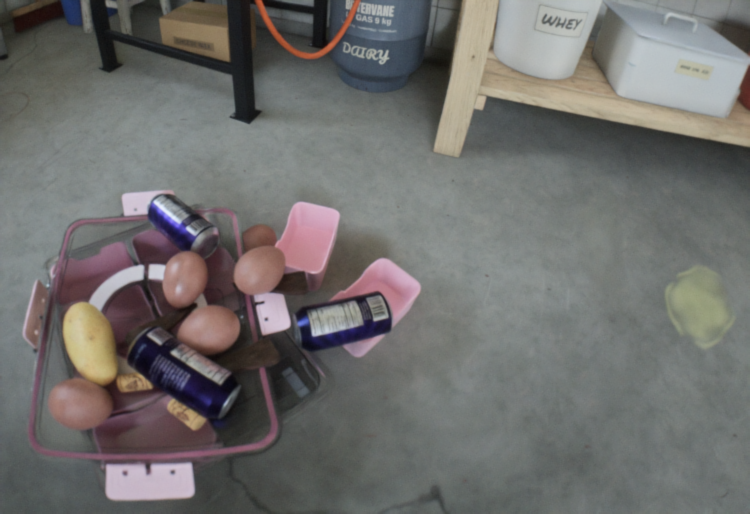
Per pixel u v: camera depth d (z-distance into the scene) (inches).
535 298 18.05
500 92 28.02
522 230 23.45
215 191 27.50
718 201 21.27
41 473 7.11
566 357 13.81
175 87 41.86
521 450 9.57
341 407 13.17
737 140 19.03
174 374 10.27
